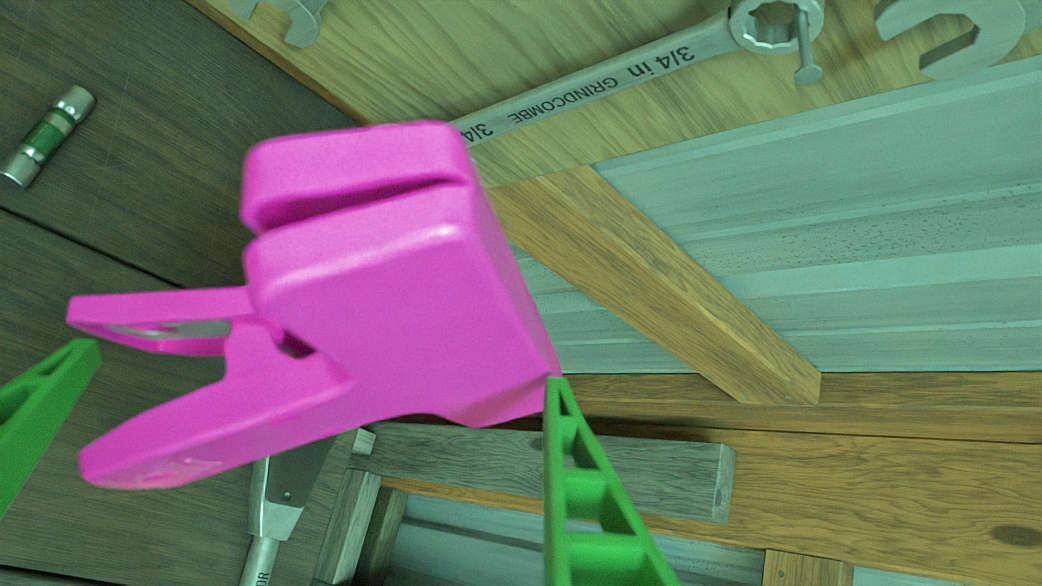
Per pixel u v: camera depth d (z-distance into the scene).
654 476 0.926
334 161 0.083
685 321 0.656
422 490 1.284
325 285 0.083
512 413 0.197
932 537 0.760
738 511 0.904
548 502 0.131
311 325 0.094
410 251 0.080
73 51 0.347
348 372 0.124
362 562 1.308
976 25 0.241
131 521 0.351
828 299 0.639
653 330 0.695
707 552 0.956
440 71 0.377
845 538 0.813
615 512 0.130
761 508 0.887
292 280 0.081
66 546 0.330
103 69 0.356
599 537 0.121
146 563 0.354
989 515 0.736
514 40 0.342
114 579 0.344
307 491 0.400
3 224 0.322
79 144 0.346
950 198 0.471
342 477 0.436
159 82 0.375
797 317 0.689
